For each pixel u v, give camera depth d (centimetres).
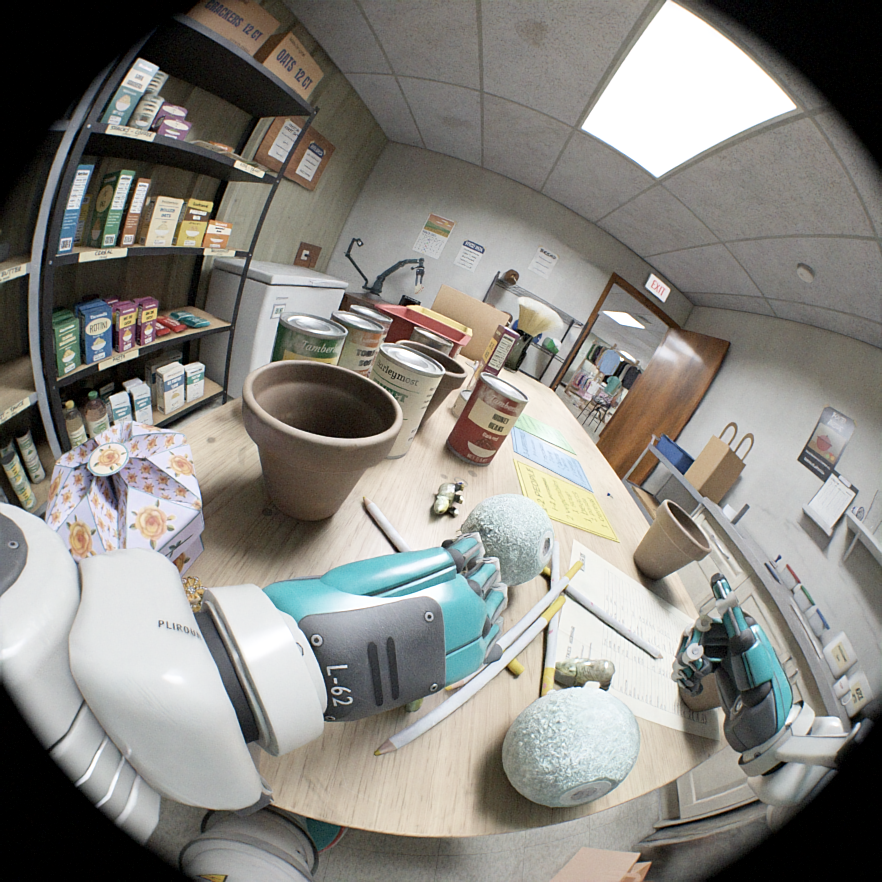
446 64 64.0
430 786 7.9
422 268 221.2
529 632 18.3
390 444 18.3
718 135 35.3
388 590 7.0
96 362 46.7
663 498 200.1
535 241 224.8
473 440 38.7
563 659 18.6
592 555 33.6
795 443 92.4
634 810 30.8
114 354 55.0
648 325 420.7
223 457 20.7
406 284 255.7
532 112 91.7
